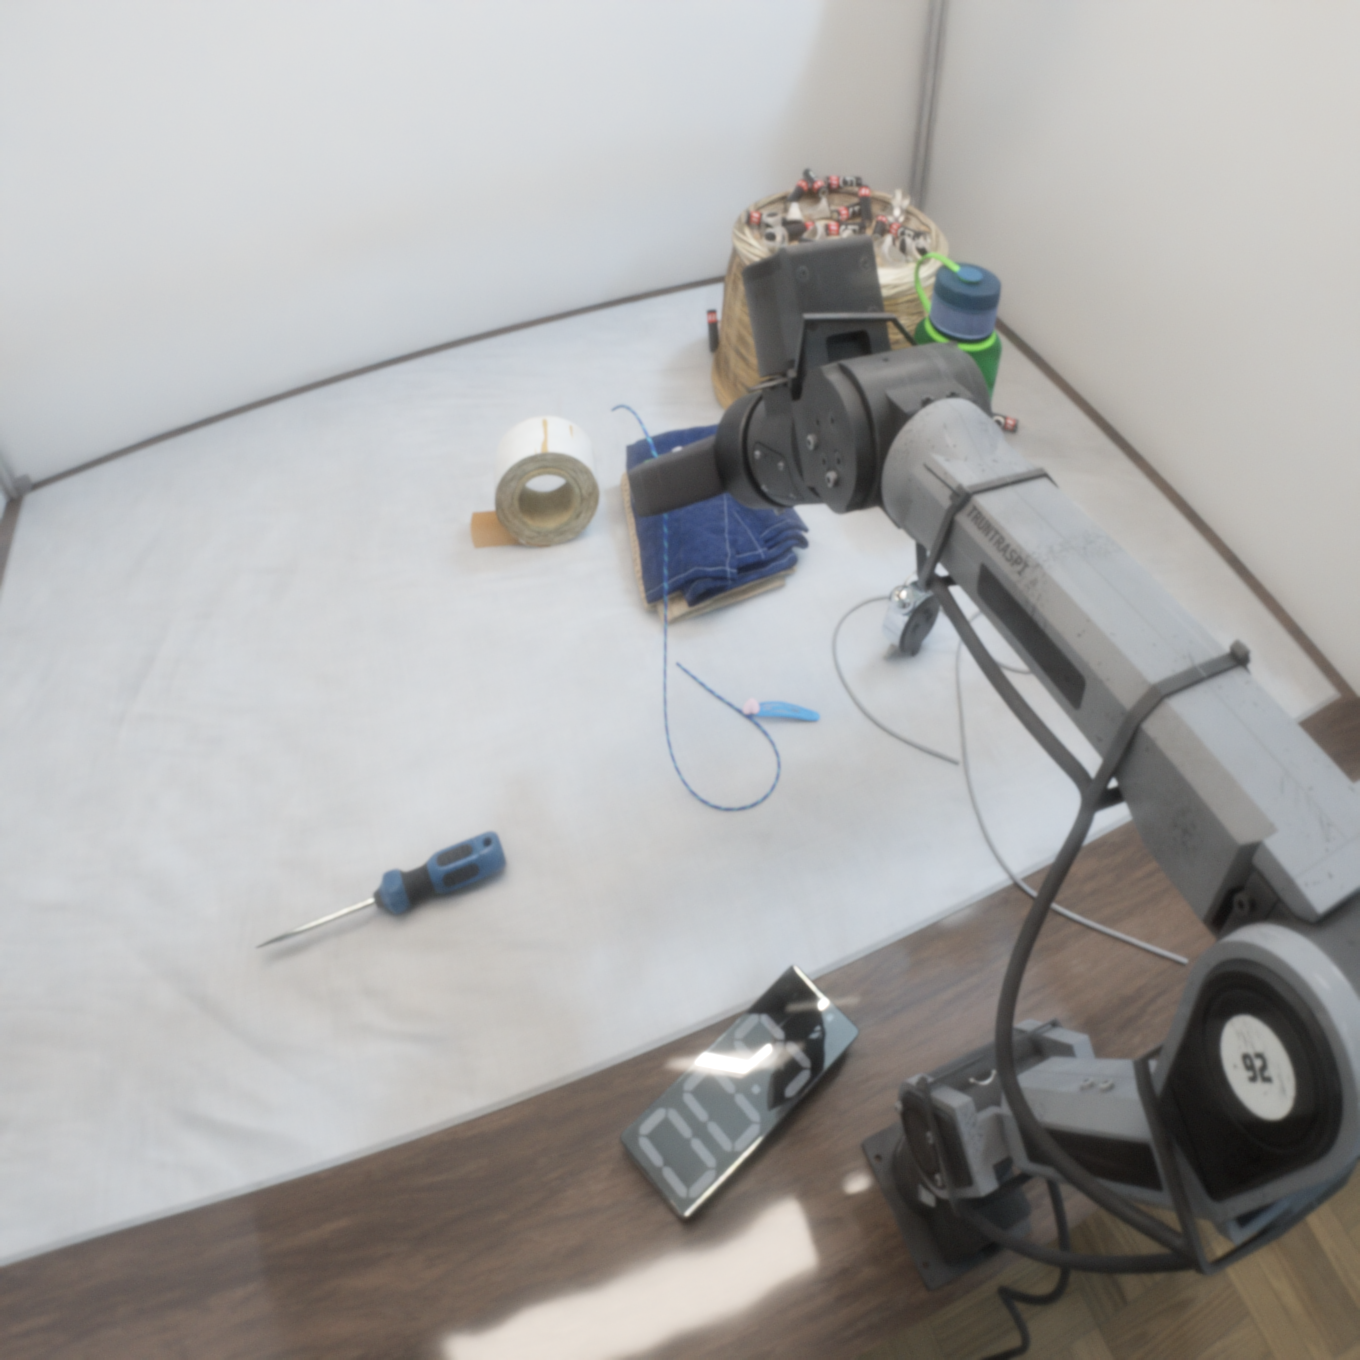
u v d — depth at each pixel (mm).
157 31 774
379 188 993
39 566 917
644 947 649
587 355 1130
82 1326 466
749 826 710
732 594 857
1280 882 200
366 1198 535
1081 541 295
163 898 665
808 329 411
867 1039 604
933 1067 590
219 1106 565
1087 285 1011
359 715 781
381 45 886
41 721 776
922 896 670
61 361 944
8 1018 592
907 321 904
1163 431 961
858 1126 567
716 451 513
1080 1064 370
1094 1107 316
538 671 810
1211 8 714
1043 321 1109
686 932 656
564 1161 555
